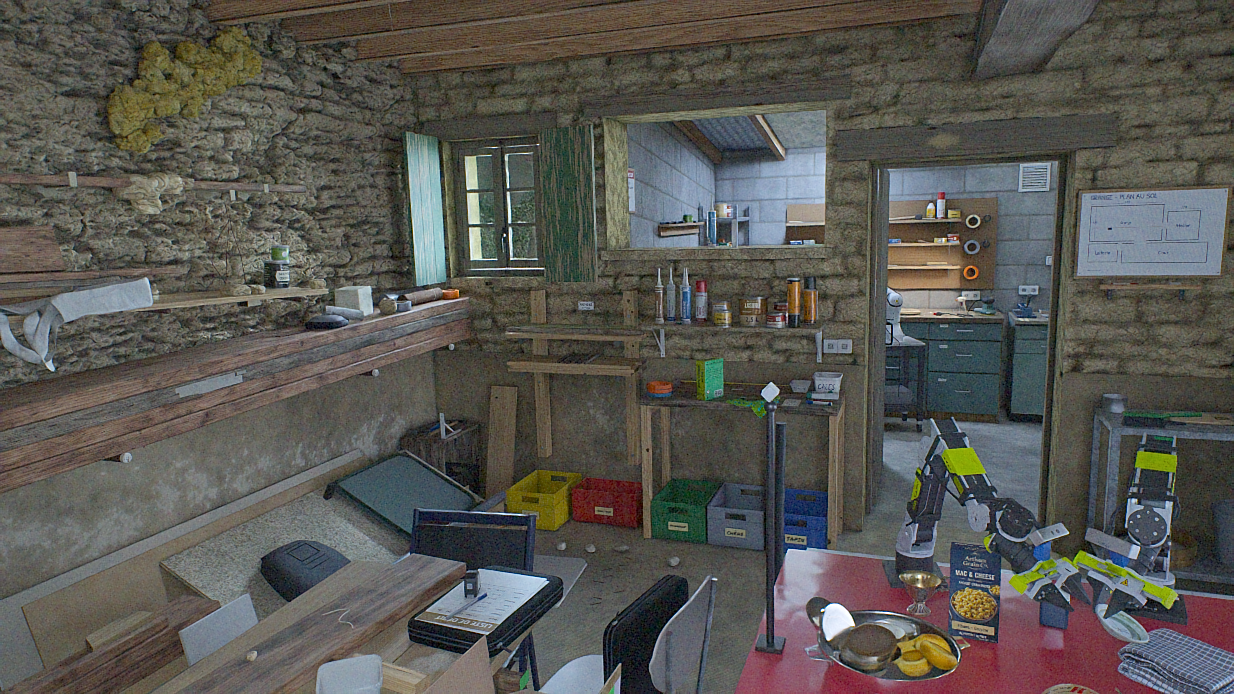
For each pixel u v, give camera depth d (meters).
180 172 3.554
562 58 4.584
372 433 4.761
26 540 2.944
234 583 3.426
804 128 6.911
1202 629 1.874
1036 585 1.630
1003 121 3.966
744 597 3.795
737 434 4.695
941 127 4.064
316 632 1.969
